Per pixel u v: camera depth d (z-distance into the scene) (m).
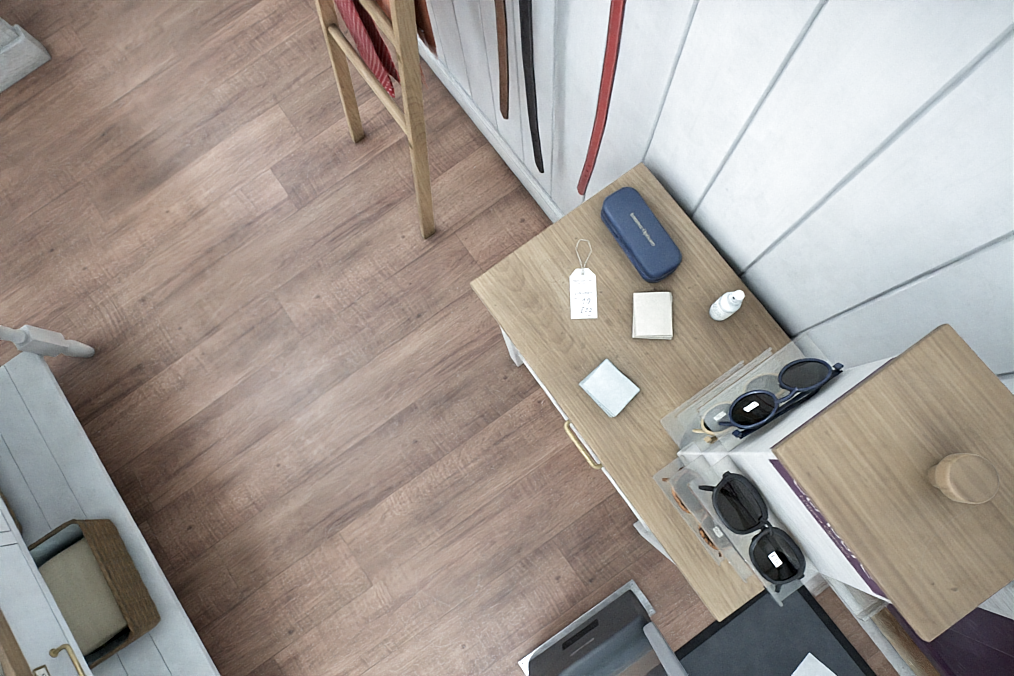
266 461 1.840
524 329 1.027
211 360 1.906
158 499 1.847
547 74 1.228
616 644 1.427
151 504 1.846
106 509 1.660
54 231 2.025
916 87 0.530
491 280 1.046
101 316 1.961
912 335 0.743
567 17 1.003
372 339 1.876
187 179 2.017
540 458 1.777
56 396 1.725
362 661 1.723
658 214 1.041
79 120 2.087
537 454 1.780
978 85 0.482
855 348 0.872
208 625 1.773
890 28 0.517
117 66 2.111
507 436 1.795
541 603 1.711
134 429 1.890
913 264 0.666
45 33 2.156
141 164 2.040
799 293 0.912
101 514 1.658
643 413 0.989
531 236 1.889
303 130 2.012
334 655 1.732
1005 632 1.015
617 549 1.719
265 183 1.992
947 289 0.646
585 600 1.703
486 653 1.701
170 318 1.941
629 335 1.011
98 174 2.047
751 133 0.772
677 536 0.954
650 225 0.989
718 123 0.821
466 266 1.890
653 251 0.982
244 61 2.073
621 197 1.001
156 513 1.840
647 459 0.977
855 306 0.813
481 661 1.698
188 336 1.926
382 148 1.979
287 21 2.086
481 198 1.923
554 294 1.033
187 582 1.799
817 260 0.819
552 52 1.141
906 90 0.540
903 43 0.515
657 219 0.992
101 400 1.914
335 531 1.789
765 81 0.690
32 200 2.051
